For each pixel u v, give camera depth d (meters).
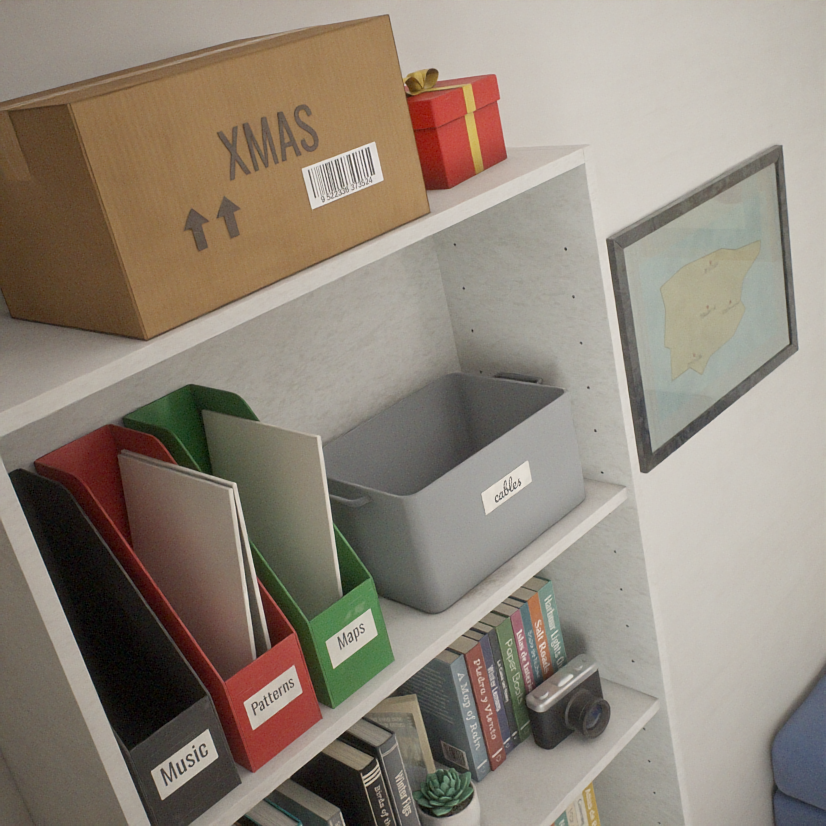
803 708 2.583
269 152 0.980
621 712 1.602
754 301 2.214
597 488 1.483
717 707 2.372
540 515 1.390
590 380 1.435
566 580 1.644
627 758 1.728
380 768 1.298
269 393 1.358
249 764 1.092
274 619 1.124
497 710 1.538
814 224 2.382
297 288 1.011
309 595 1.214
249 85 0.956
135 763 0.992
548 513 1.402
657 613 1.552
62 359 0.923
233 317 0.964
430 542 1.249
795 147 2.273
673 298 1.997
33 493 1.133
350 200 1.056
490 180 1.224
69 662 0.896
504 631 1.520
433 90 1.249
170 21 1.213
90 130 0.858
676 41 1.913
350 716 1.156
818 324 2.464
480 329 1.537
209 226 0.946
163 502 1.146
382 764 1.294
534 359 1.489
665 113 1.920
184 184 0.923
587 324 1.396
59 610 0.883
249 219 0.975
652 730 1.656
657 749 1.667
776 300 2.280
